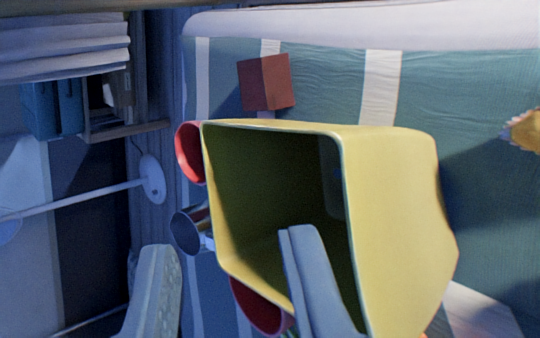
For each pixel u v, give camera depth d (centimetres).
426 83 39.7
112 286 268.4
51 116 168.2
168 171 205.0
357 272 31.1
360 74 45.1
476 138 37.6
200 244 61.4
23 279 237.3
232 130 48.8
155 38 195.7
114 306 272.1
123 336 11.0
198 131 66.9
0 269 228.9
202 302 84.5
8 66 68.1
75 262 250.5
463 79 37.5
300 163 51.1
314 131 32.5
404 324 33.2
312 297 9.9
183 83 79.2
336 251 45.3
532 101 35.1
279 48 55.1
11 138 210.8
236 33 62.9
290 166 50.8
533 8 35.8
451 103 38.4
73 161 236.4
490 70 36.3
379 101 43.7
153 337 10.7
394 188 34.2
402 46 41.2
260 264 46.9
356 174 31.1
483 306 40.7
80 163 238.4
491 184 37.7
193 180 63.5
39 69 70.0
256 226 50.1
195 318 88.9
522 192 36.7
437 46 38.8
